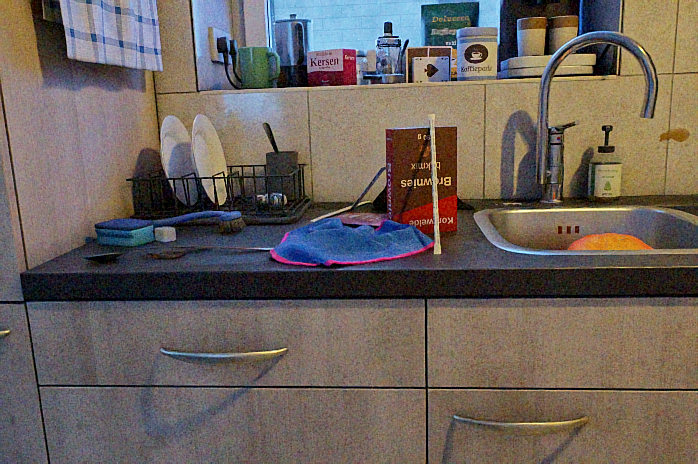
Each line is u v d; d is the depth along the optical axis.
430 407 0.892
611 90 1.329
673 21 1.290
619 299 0.835
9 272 0.904
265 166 1.412
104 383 0.930
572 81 1.332
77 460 0.962
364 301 0.867
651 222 1.216
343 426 0.911
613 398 0.866
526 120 1.358
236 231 1.146
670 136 1.338
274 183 1.341
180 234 1.136
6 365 0.937
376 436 0.909
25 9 0.927
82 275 0.889
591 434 0.880
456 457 0.905
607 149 1.293
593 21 1.469
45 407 0.947
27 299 0.935
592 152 1.360
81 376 0.930
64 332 0.917
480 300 0.852
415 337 0.872
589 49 1.503
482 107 1.360
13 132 0.893
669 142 1.342
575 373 0.863
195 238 1.097
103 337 0.914
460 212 1.257
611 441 0.879
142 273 0.881
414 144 1.031
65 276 0.892
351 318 0.874
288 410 0.913
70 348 0.922
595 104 1.338
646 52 1.117
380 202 1.293
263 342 0.893
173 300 0.893
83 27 0.996
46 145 0.976
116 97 1.222
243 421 0.923
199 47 1.408
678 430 0.867
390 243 0.953
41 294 0.901
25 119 0.922
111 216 1.192
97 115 1.143
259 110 1.403
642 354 0.849
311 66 1.490
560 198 1.313
